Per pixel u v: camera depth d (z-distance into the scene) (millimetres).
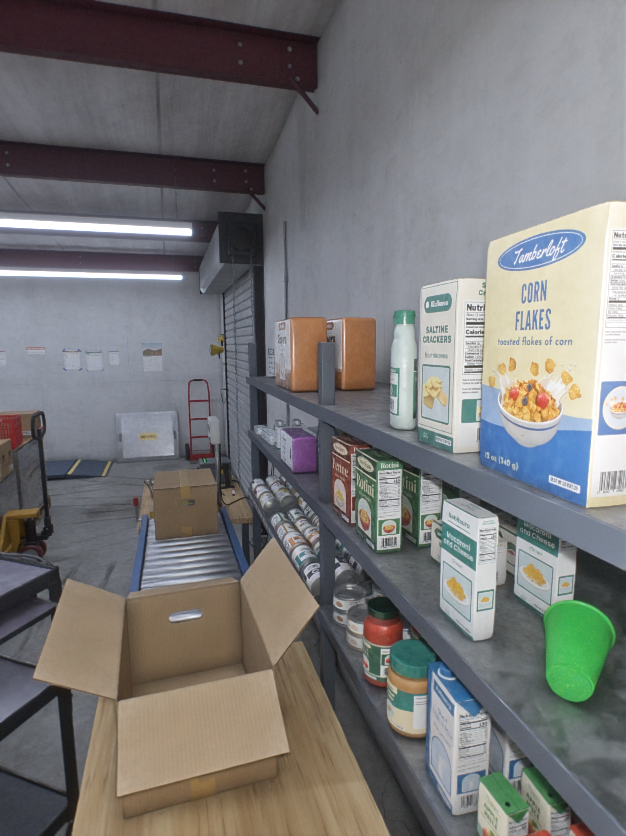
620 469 481
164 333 7692
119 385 7622
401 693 899
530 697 598
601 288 450
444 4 1455
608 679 628
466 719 737
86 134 3415
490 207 1298
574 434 489
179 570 2128
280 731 947
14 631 1456
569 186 1044
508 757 772
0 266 6326
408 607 816
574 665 578
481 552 690
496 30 1241
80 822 979
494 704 601
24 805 1750
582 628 620
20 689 1638
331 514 1240
